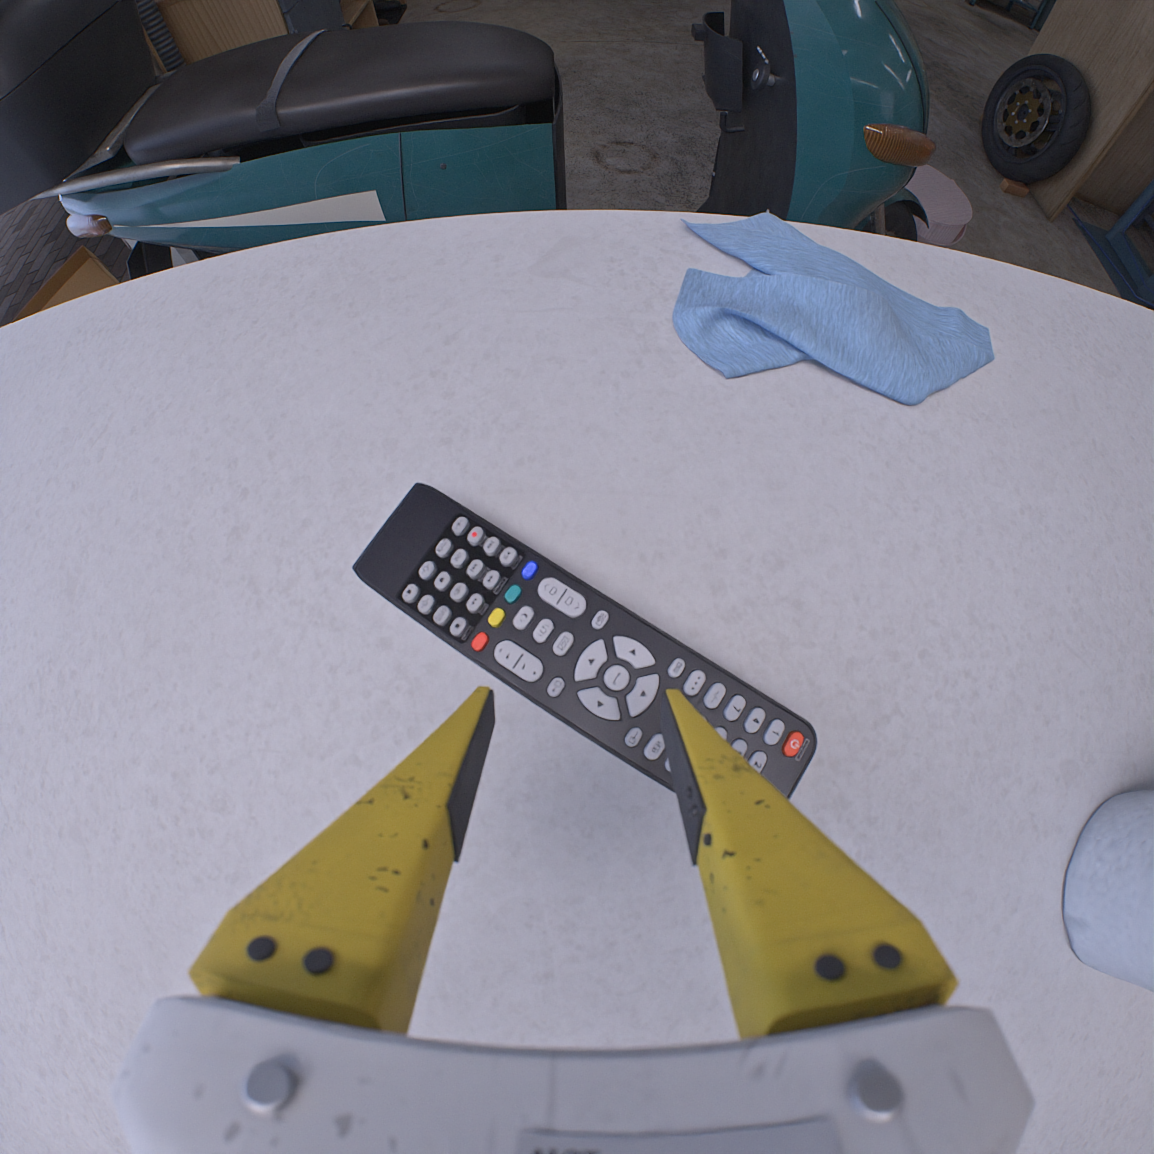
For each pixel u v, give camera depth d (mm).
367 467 239
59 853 182
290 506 233
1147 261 1563
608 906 187
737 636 217
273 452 242
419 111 557
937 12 2401
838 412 248
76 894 177
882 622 218
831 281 247
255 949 57
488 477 237
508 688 211
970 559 226
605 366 254
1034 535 230
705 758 117
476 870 190
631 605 220
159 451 244
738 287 265
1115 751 197
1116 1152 122
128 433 248
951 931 178
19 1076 136
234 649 214
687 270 272
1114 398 259
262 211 623
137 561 226
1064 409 254
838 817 195
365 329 263
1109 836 167
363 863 79
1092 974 164
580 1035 171
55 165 442
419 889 78
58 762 195
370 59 527
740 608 220
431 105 552
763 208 739
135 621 217
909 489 236
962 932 177
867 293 242
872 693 209
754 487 235
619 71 1752
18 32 264
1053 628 216
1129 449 248
